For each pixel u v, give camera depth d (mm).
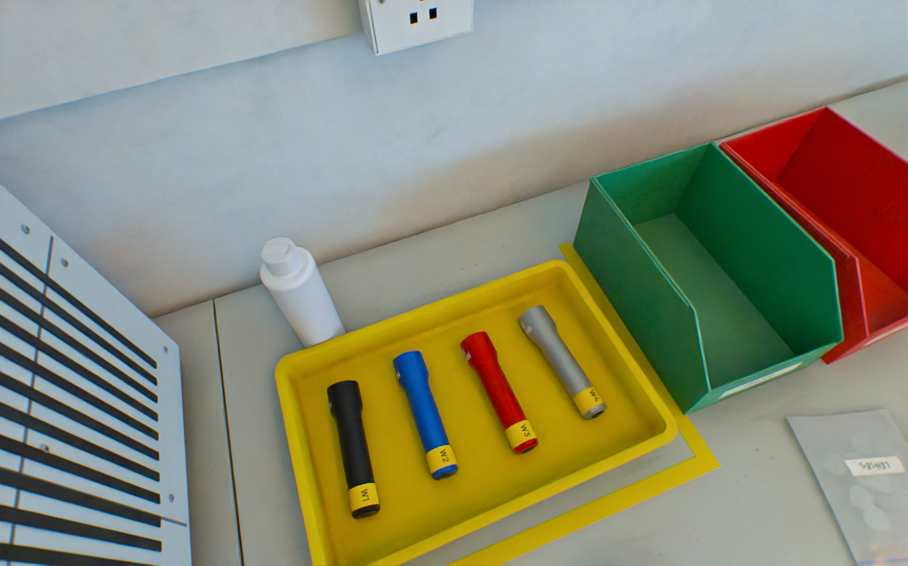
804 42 653
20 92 353
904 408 485
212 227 542
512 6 465
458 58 488
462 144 579
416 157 569
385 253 628
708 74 636
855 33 676
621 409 494
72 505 299
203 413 517
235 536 449
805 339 501
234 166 492
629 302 526
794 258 484
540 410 497
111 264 532
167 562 378
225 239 562
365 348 533
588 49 536
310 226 594
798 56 671
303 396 517
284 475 477
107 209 479
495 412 485
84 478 317
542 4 474
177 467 441
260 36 382
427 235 642
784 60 668
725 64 632
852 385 501
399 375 499
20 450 271
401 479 466
